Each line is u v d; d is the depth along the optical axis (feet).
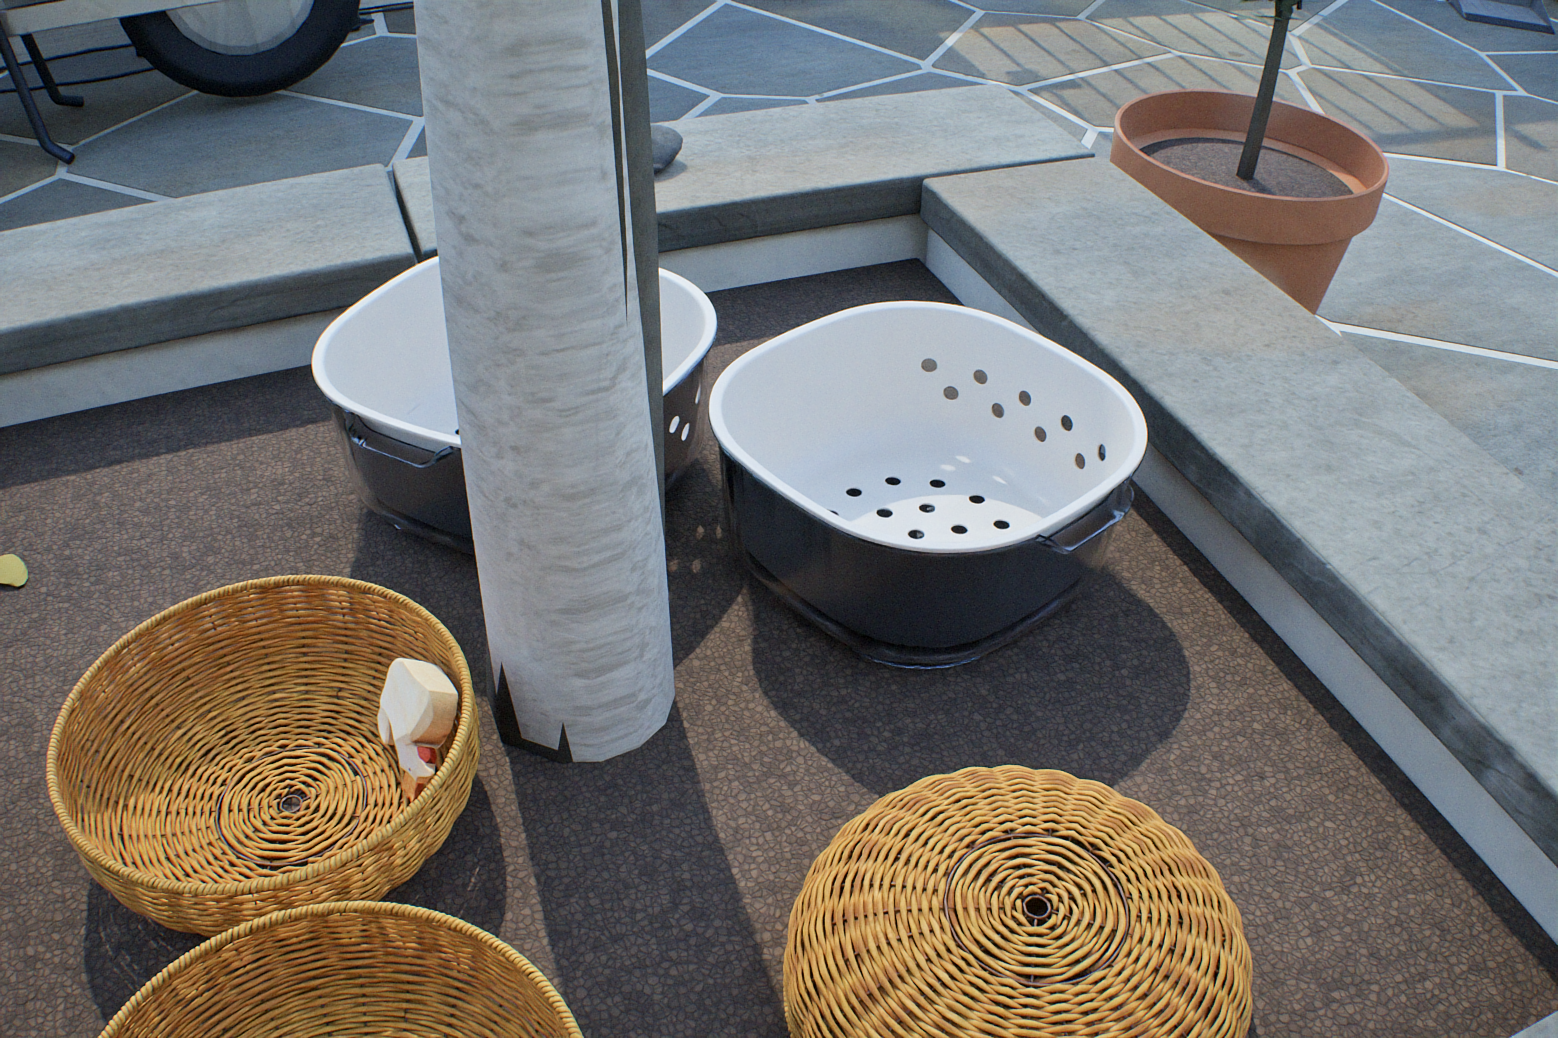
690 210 3.653
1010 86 8.327
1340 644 2.638
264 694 2.581
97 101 7.904
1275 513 2.675
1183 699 2.657
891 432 3.227
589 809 2.398
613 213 1.888
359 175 3.777
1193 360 3.108
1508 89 8.944
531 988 1.887
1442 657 2.340
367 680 2.548
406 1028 1.986
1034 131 4.158
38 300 3.196
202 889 1.929
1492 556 2.573
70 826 2.001
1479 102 8.645
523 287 1.885
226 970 1.903
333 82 8.103
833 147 3.995
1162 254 3.528
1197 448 2.880
